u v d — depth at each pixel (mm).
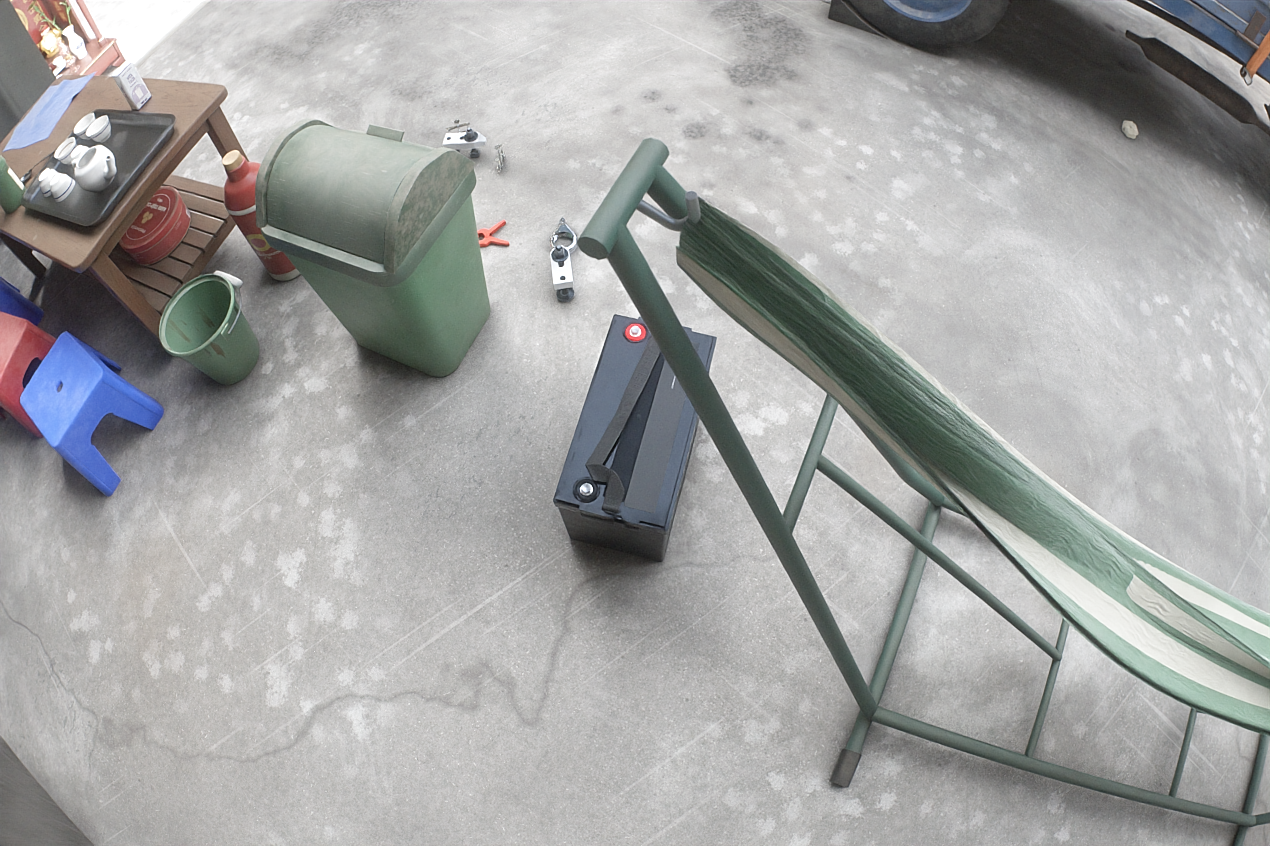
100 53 1800
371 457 1278
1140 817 969
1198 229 1557
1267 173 1720
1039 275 1454
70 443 1093
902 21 1722
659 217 553
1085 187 1586
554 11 1838
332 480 1259
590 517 1041
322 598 1170
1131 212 1560
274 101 1722
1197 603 793
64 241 1006
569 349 1365
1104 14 2036
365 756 1060
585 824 1025
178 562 1187
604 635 1153
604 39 1770
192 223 1374
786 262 593
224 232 1387
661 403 1084
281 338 1386
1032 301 1423
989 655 1124
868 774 1051
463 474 1265
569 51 1748
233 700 1086
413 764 1059
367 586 1181
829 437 1292
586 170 1555
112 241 1069
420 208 953
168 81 1188
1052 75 1795
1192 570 1166
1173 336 1399
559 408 1316
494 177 1551
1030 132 1662
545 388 1333
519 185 1539
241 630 1140
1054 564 732
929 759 1055
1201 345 1392
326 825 1005
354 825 1009
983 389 1333
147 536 1206
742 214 1501
